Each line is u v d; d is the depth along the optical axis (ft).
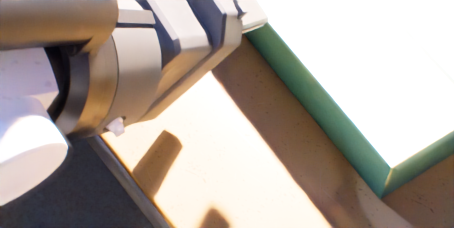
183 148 2.240
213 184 2.189
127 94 1.646
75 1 1.423
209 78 2.356
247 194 2.178
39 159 1.389
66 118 1.554
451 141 2.163
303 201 2.172
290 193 2.183
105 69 1.570
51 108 1.541
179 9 1.831
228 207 2.157
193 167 2.213
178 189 2.179
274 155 2.238
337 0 2.299
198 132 2.267
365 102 2.135
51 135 1.383
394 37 2.242
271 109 2.310
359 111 2.121
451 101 2.145
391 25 2.262
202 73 1.950
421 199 2.186
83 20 1.442
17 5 1.312
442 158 2.228
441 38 2.245
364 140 2.096
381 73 2.182
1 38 1.301
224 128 2.275
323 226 2.139
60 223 4.763
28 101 1.389
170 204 2.157
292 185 2.195
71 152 4.994
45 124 1.389
